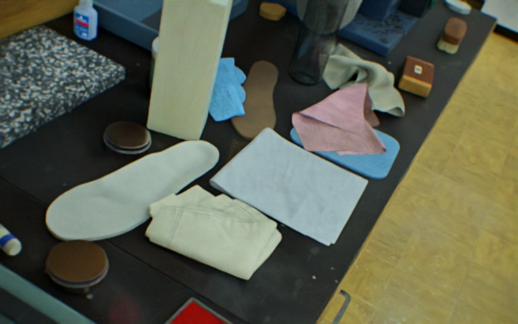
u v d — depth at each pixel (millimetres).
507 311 2059
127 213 702
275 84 1022
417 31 1360
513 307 2082
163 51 753
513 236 2392
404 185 2468
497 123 3089
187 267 670
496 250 2297
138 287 633
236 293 660
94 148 782
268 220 709
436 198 2456
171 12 716
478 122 3045
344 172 868
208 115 903
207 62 755
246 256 675
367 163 905
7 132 734
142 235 689
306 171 851
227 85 936
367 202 841
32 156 742
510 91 3426
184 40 739
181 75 773
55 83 829
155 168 759
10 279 433
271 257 714
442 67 1246
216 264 668
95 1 1013
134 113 861
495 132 3010
